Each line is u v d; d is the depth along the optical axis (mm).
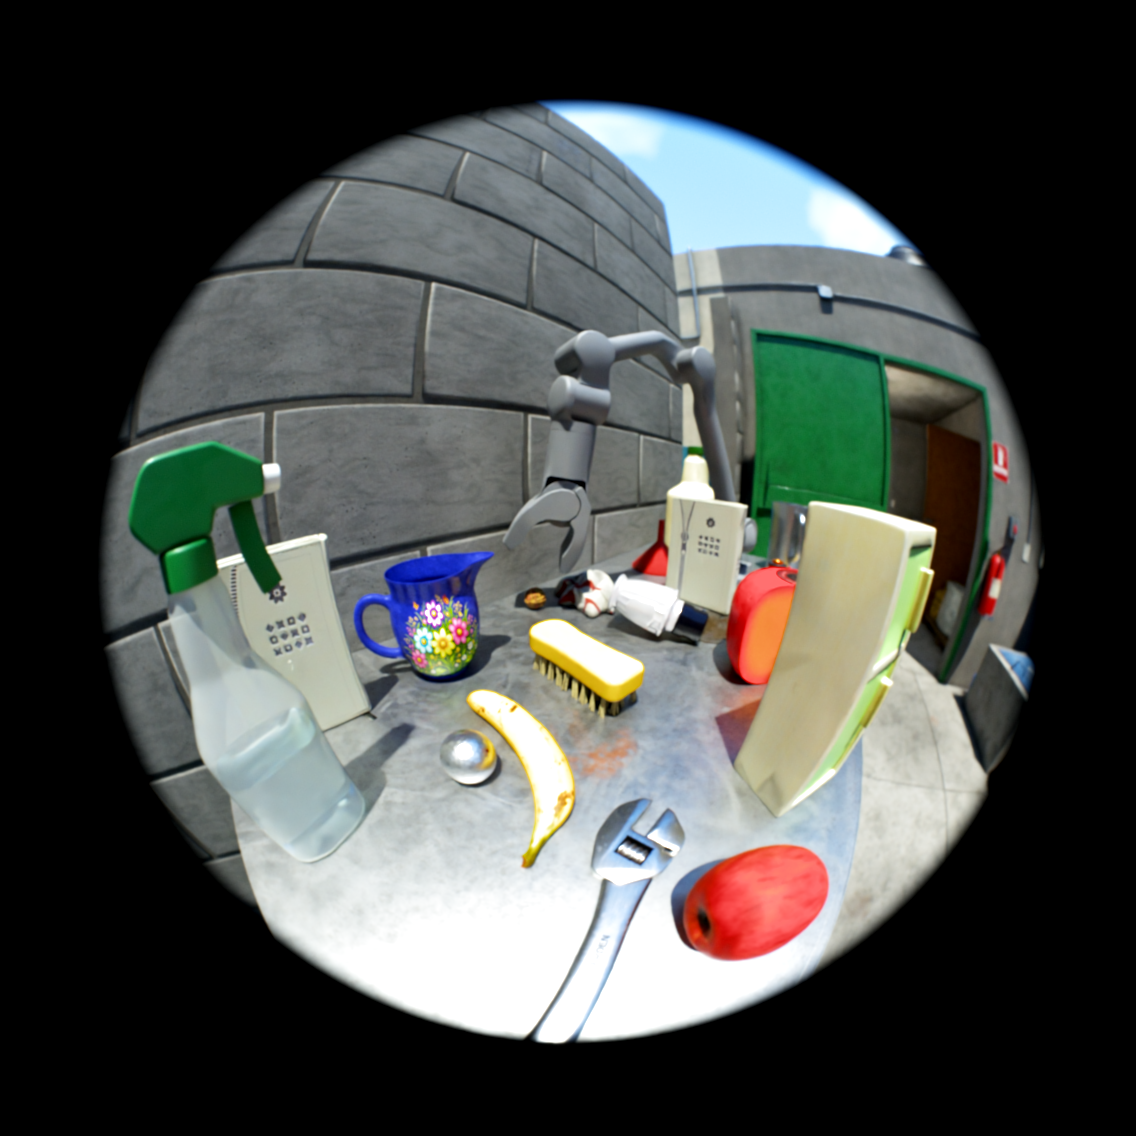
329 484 299
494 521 508
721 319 1511
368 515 348
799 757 145
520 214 337
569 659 299
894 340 892
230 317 118
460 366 388
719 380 1679
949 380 703
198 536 72
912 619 112
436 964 60
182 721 144
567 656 302
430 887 113
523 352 463
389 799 172
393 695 291
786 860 77
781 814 149
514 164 255
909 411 2556
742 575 635
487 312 386
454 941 79
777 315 1391
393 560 389
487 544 507
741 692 301
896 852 360
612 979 61
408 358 327
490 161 222
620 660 288
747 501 1965
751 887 70
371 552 362
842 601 126
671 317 835
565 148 288
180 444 130
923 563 107
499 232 332
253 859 69
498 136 177
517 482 527
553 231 406
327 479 295
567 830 168
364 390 299
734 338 1512
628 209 538
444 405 392
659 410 861
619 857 136
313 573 205
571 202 398
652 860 132
